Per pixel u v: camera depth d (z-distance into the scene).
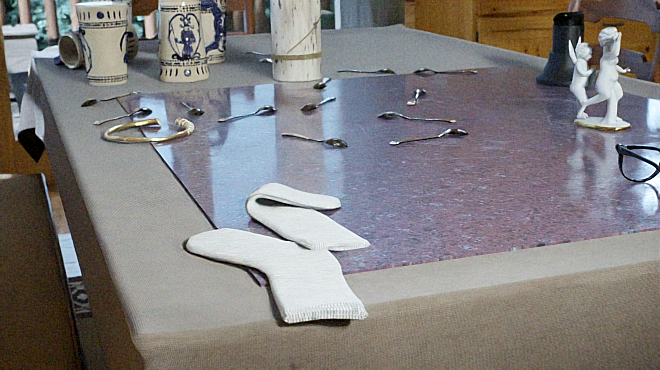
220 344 0.761
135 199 1.166
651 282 0.888
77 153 1.384
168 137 1.469
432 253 0.943
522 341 0.864
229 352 0.767
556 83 1.863
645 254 0.924
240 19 7.192
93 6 1.965
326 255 0.925
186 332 0.757
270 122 1.590
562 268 0.890
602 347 0.897
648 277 0.884
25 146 2.684
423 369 0.838
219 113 1.678
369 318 0.799
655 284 0.891
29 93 2.612
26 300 1.570
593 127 1.483
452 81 1.952
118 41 2.006
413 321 0.815
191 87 1.977
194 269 0.924
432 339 0.830
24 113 2.615
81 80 2.104
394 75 2.047
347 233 0.989
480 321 0.840
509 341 0.860
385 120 1.584
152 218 1.089
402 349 0.824
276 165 1.305
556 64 1.878
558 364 0.884
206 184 1.217
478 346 0.850
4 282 1.653
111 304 1.031
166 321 0.780
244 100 1.797
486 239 0.981
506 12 4.008
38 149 2.726
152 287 0.868
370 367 0.819
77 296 2.931
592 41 4.173
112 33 1.992
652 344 0.915
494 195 1.137
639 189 1.147
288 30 1.987
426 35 2.731
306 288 0.847
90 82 2.030
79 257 1.522
